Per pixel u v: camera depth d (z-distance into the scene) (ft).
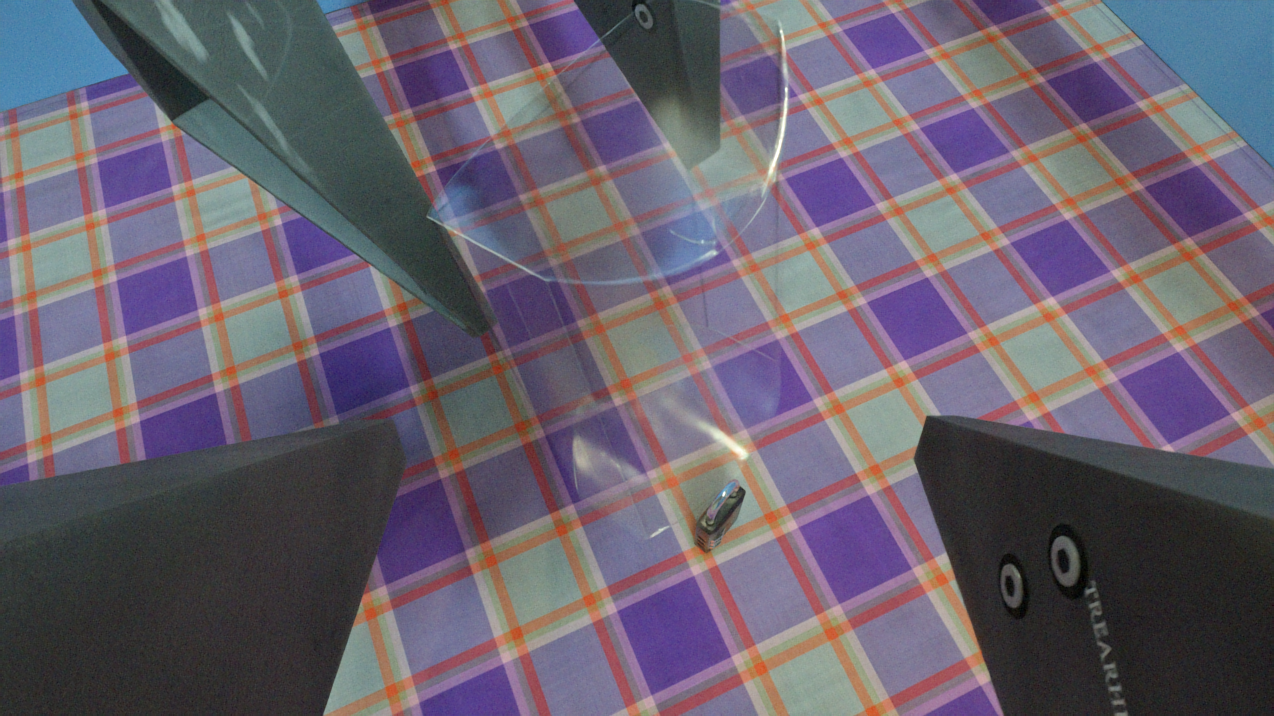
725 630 1.322
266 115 0.389
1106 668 0.260
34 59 1.801
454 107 1.854
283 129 0.398
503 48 1.938
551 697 1.280
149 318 1.610
